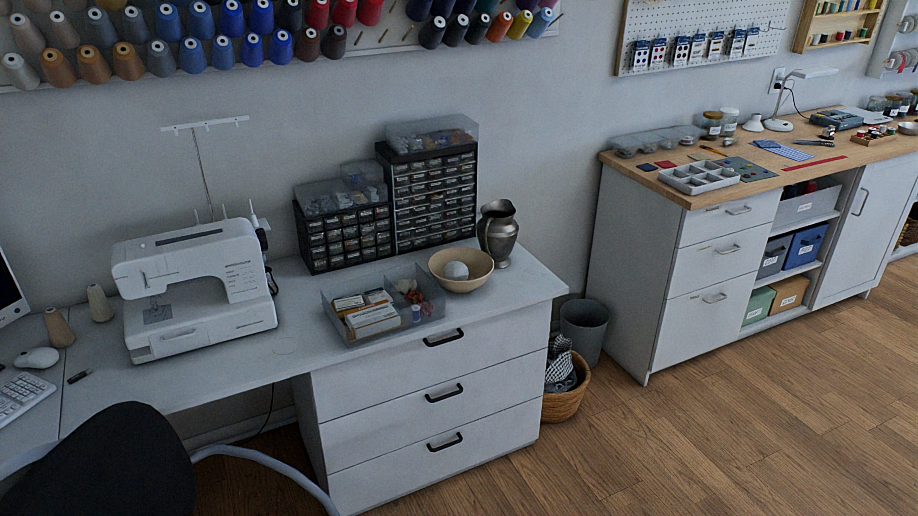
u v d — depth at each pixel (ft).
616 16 7.384
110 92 5.372
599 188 8.612
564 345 7.928
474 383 6.567
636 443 7.724
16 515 3.466
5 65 4.636
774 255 8.506
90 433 3.917
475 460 7.221
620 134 8.311
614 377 8.766
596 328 8.439
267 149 6.233
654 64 7.812
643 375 8.543
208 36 5.309
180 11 5.283
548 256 8.791
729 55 8.332
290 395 7.862
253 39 5.403
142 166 5.774
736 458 7.530
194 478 4.842
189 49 5.127
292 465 7.399
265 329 5.689
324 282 6.451
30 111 5.173
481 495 7.050
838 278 9.546
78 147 5.460
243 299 5.578
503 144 7.519
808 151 8.337
